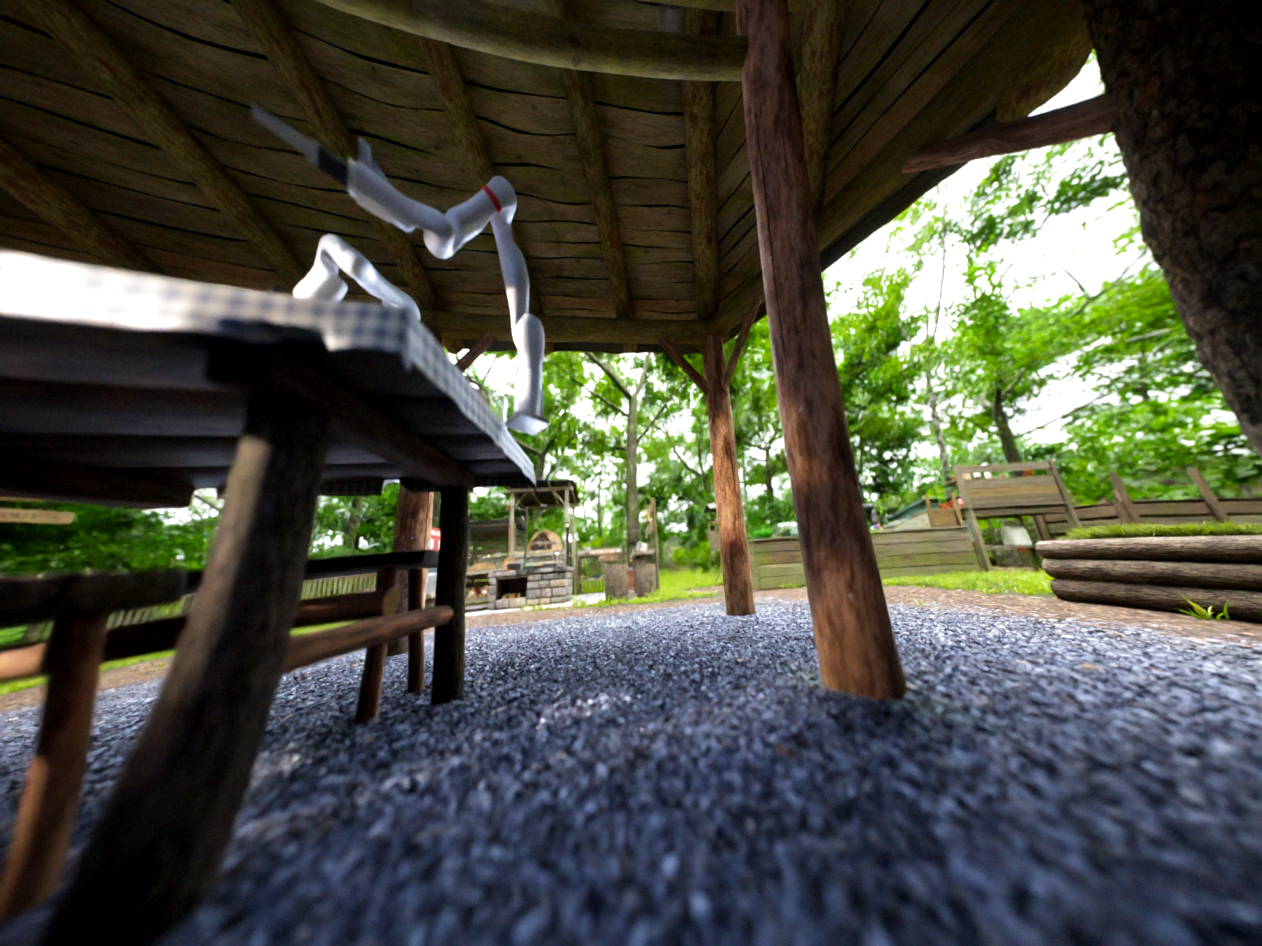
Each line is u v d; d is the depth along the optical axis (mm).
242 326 580
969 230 18031
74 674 683
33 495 1067
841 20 1641
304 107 1876
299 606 856
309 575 1162
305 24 1836
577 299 2960
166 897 504
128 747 1352
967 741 682
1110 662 1212
